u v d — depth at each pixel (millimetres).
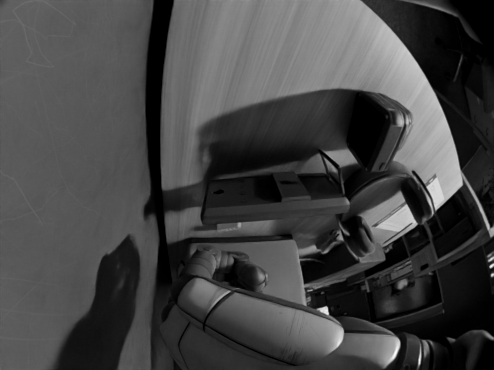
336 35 68
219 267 99
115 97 73
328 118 130
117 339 96
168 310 69
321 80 102
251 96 120
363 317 2359
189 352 51
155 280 316
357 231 242
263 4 60
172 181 200
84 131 55
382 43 58
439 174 165
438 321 797
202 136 152
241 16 69
